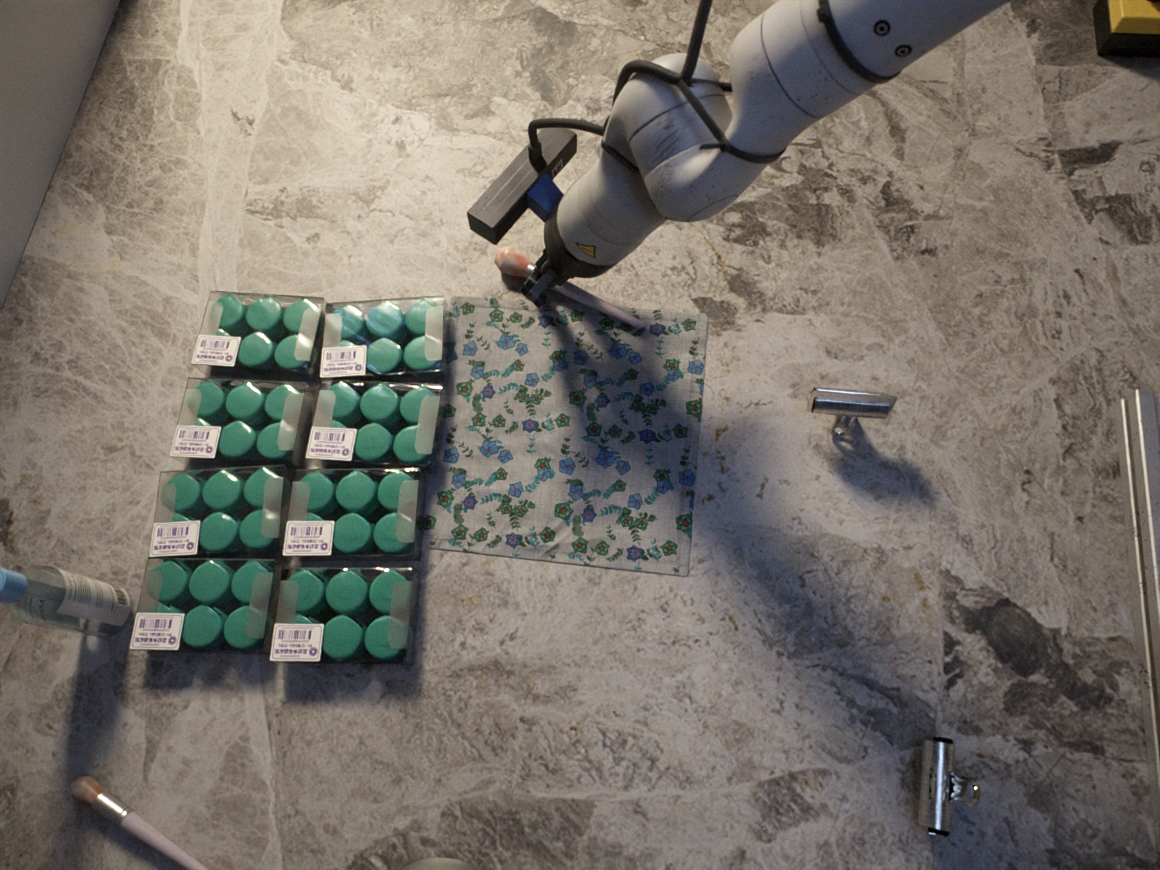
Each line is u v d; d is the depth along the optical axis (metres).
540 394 0.846
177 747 0.756
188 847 0.728
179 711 0.767
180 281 0.922
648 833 0.706
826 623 0.753
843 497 0.790
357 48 1.016
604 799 0.717
